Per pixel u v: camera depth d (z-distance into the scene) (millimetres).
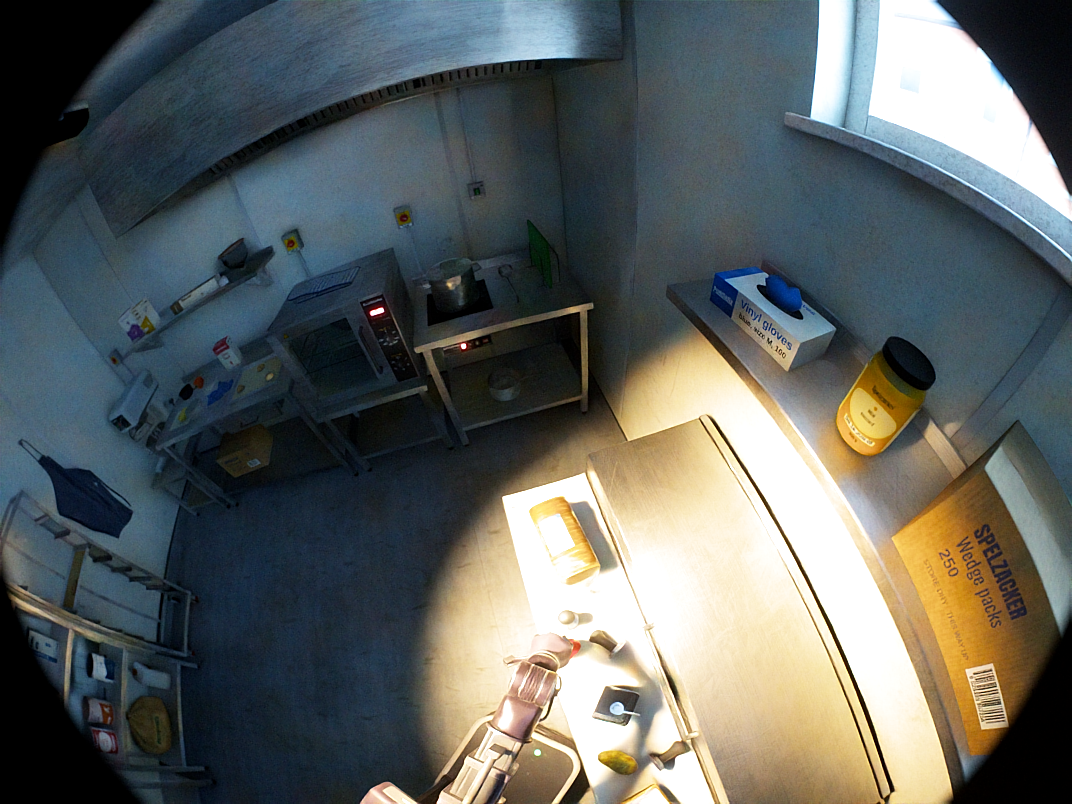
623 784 514
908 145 272
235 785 719
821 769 354
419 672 1408
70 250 704
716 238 810
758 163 554
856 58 252
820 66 288
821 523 668
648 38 615
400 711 1258
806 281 571
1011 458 148
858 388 346
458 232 1890
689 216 883
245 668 1294
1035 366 146
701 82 564
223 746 884
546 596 885
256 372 1684
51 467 712
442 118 1359
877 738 356
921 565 230
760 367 494
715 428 1046
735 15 348
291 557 1836
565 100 1306
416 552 1864
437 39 570
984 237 178
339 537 1935
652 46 624
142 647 972
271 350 1820
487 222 1894
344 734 1131
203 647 1321
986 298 206
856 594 541
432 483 2162
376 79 610
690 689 588
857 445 358
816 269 533
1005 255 155
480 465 2222
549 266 1693
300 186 1356
